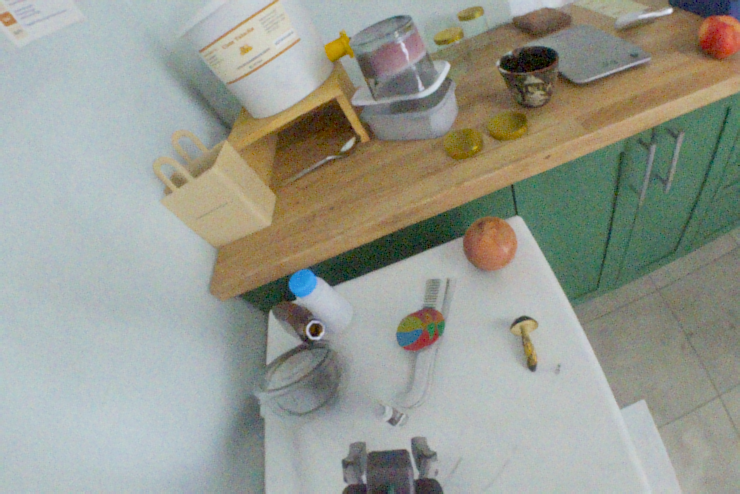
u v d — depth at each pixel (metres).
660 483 0.228
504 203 0.595
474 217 0.612
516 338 0.387
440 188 0.514
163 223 0.572
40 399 0.258
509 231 0.414
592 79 0.495
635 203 0.648
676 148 0.483
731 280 0.870
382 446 0.372
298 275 0.456
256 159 0.741
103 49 0.513
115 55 0.545
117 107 0.528
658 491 0.224
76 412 0.294
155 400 0.413
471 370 0.387
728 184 0.659
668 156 0.550
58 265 0.345
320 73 0.614
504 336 0.395
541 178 0.559
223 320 0.634
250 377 0.637
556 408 0.317
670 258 0.886
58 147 0.386
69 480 0.243
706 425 0.683
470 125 0.579
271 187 0.749
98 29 0.505
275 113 0.628
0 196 0.282
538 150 0.474
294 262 0.578
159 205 0.576
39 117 0.358
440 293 0.458
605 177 0.587
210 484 0.424
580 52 0.551
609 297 1.092
